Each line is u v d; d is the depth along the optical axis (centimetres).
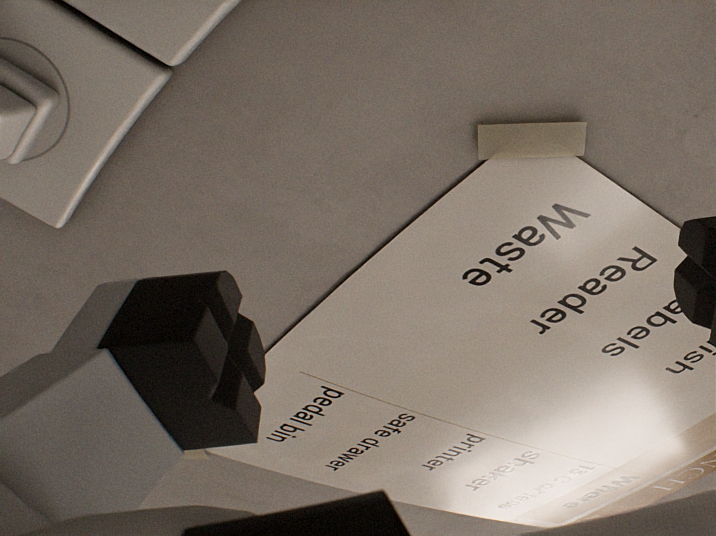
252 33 14.8
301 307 21.1
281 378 22.9
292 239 19.3
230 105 15.9
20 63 11.9
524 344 25.1
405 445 27.6
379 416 25.8
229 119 16.1
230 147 16.7
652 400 30.1
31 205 14.5
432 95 17.6
